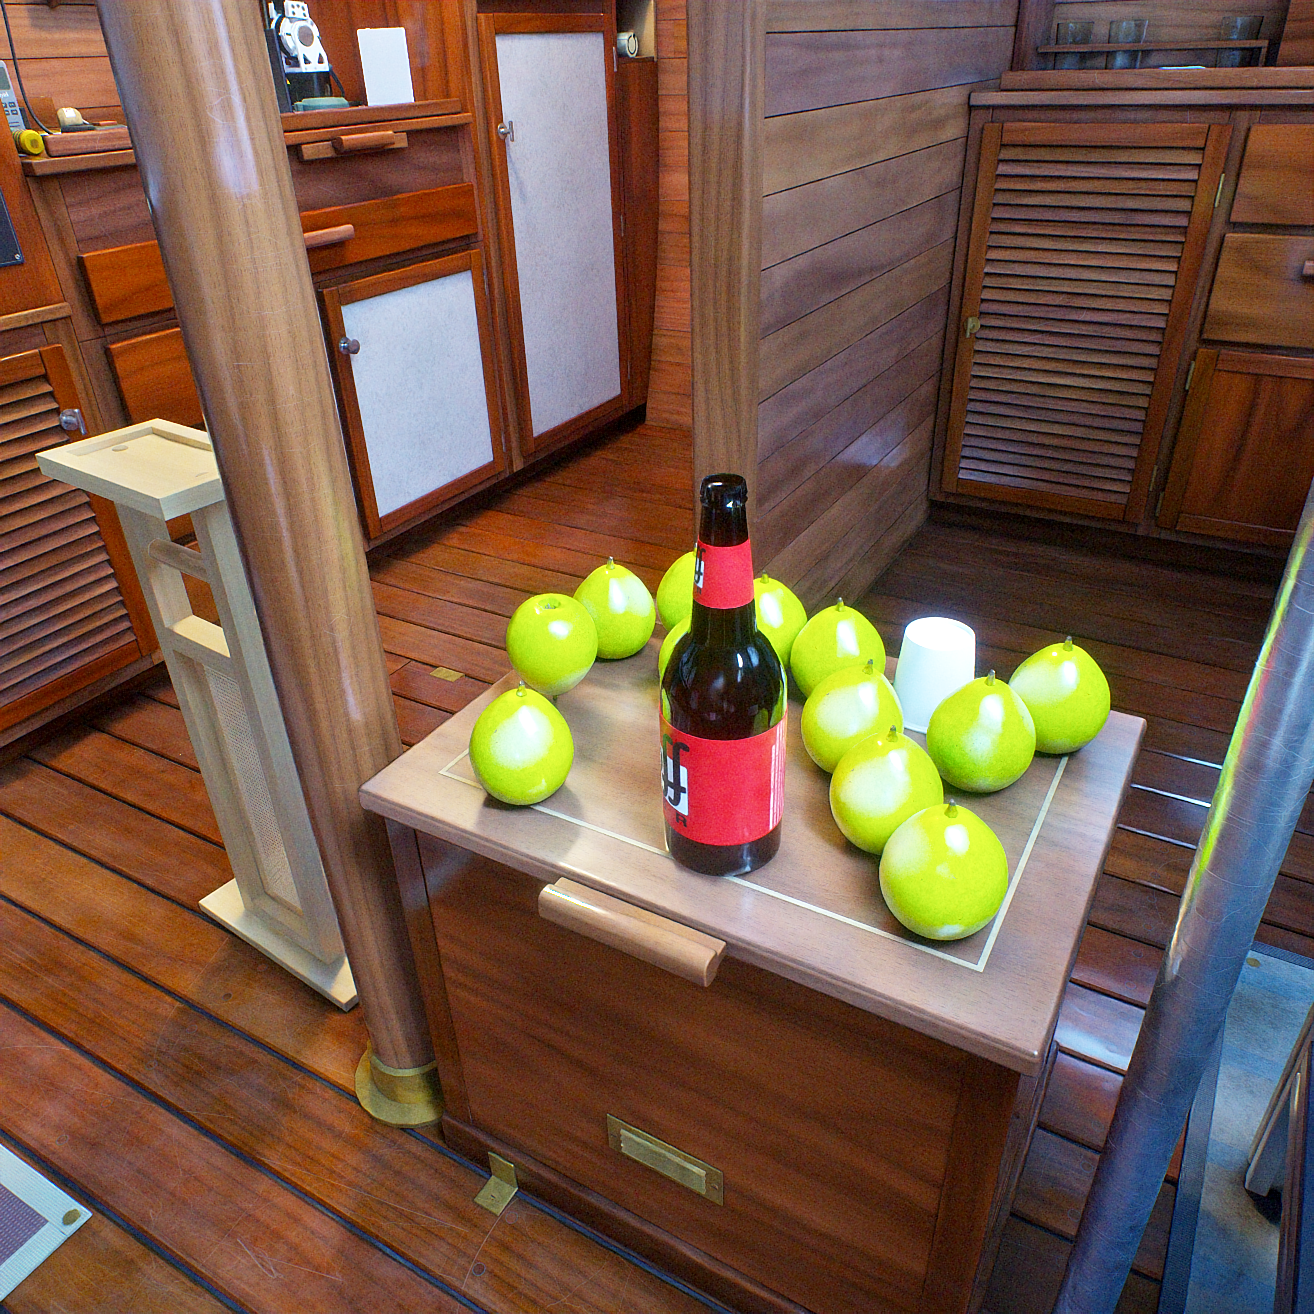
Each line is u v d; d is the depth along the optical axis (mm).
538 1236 996
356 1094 1138
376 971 1014
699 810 695
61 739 1747
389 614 2100
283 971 1291
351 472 2121
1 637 1561
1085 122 1858
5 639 1576
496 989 895
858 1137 737
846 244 1580
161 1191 1046
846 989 648
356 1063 1171
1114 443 2083
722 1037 763
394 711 914
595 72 2472
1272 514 1993
